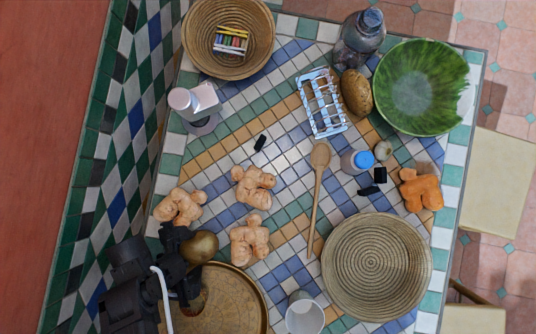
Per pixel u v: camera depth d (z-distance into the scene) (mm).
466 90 781
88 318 750
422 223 845
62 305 633
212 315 827
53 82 500
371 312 796
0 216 450
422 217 844
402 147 850
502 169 1162
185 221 804
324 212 842
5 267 478
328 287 778
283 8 1624
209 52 844
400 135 851
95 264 733
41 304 579
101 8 583
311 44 857
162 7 822
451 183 848
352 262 826
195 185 841
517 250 1593
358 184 847
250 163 844
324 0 1628
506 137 1167
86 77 579
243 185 804
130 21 676
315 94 835
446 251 842
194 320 826
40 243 544
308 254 830
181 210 803
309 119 833
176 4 900
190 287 698
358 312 782
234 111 849
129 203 850
